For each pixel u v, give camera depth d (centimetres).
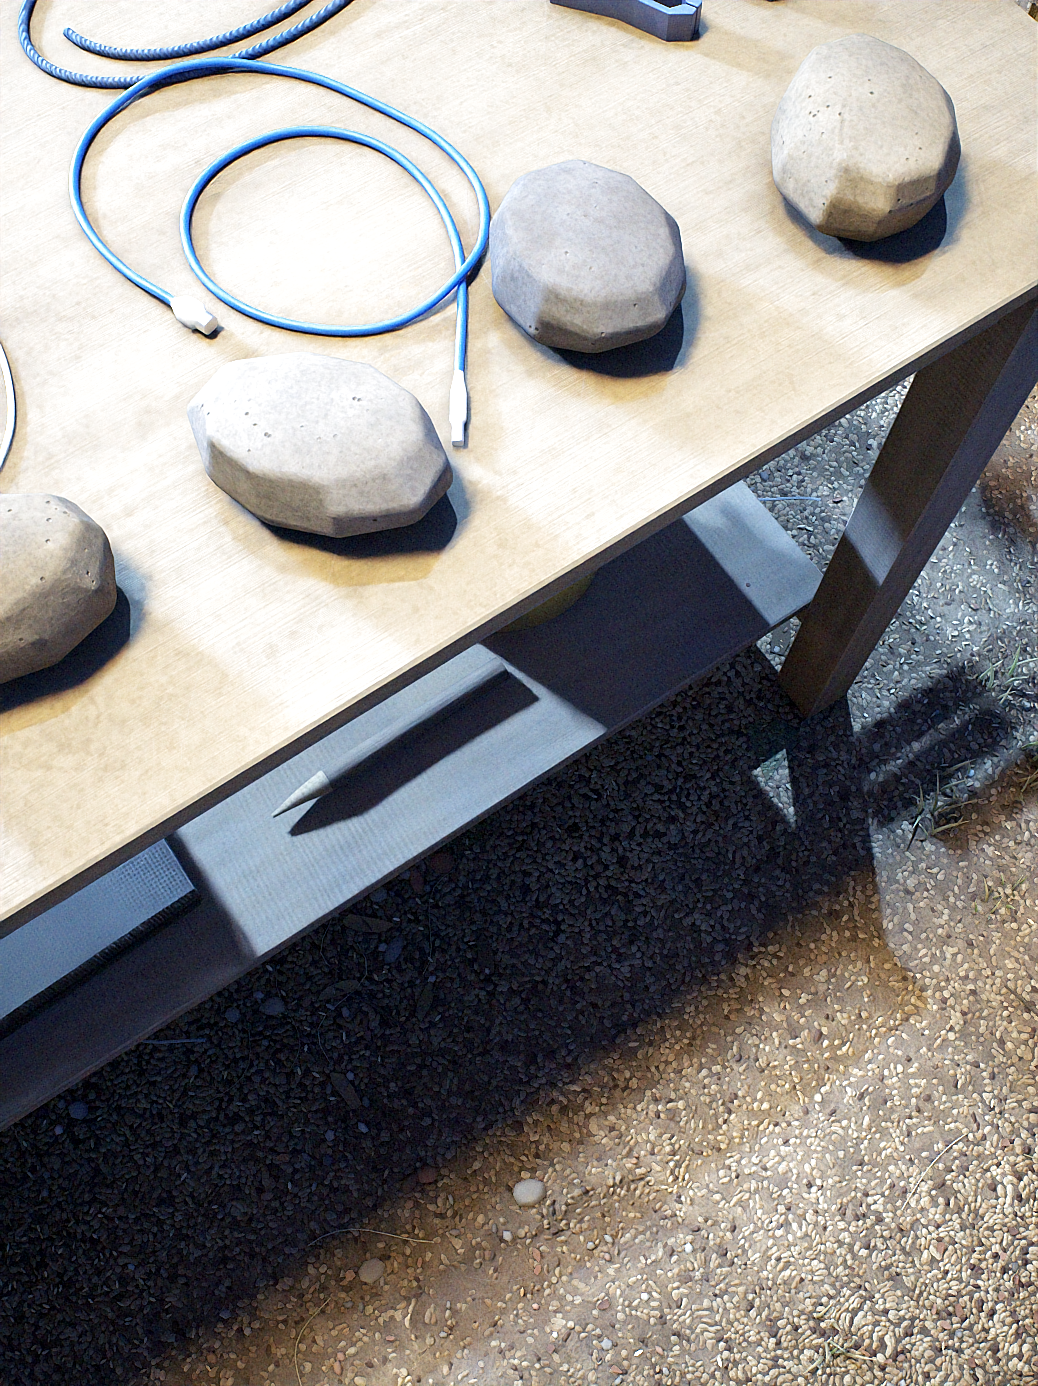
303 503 58.0
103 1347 120.1
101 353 66.3
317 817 119.0
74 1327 120.8
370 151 71.2
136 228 69.3
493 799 119.5
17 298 67.7
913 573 114.5
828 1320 120.4
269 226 69.2
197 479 63.3
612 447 63.7
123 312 67.2
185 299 65.8
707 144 71.1
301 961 133.9
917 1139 126.5
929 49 73.9
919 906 135.3
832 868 137.0
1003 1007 131.2
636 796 140.2
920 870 136.8
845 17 74.9
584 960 133.6
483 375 65.4
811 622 128.2
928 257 68.0
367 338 66.3
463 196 69.9
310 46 74.3
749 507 130.9
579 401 64.7
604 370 65.4
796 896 135.9
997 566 150.3
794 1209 124.2
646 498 62.6
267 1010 131.6
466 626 60.1
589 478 63.1
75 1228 124.2
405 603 60.6
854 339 66.1
